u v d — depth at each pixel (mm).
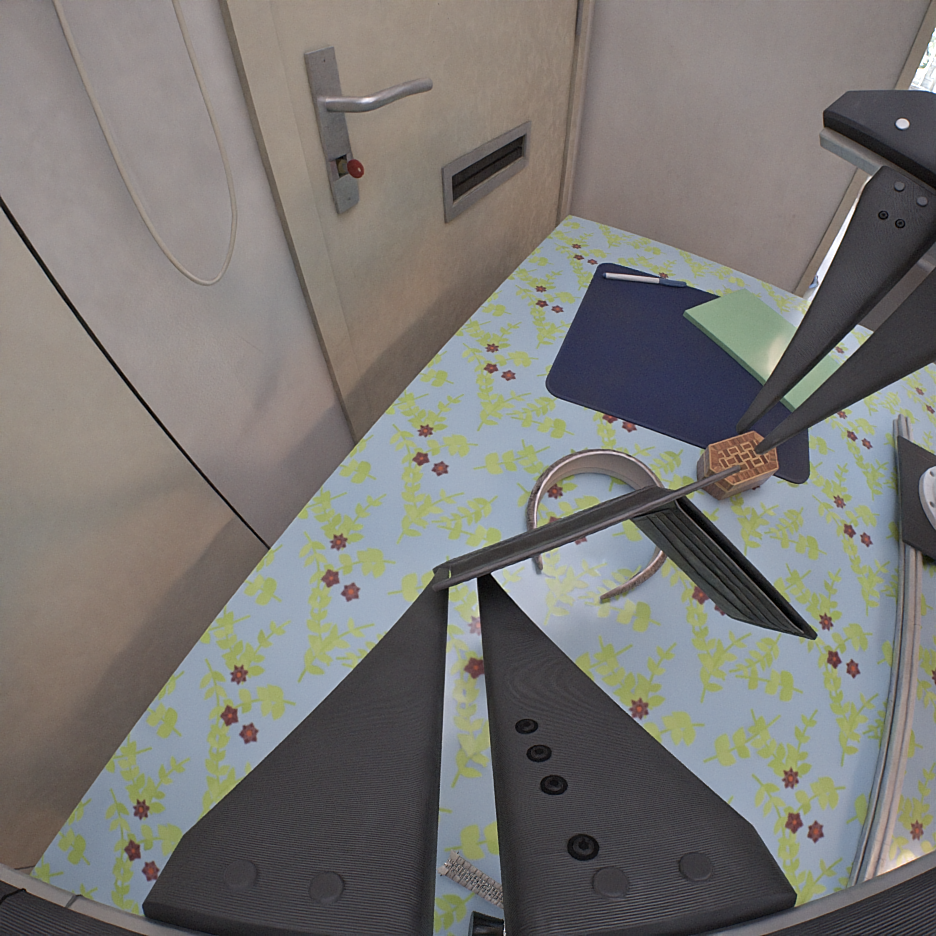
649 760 62
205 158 329
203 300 404
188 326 402
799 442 498
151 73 248
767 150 825
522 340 611
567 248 750
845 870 246
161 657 543
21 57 169
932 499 404
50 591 359
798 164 805
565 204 1153
